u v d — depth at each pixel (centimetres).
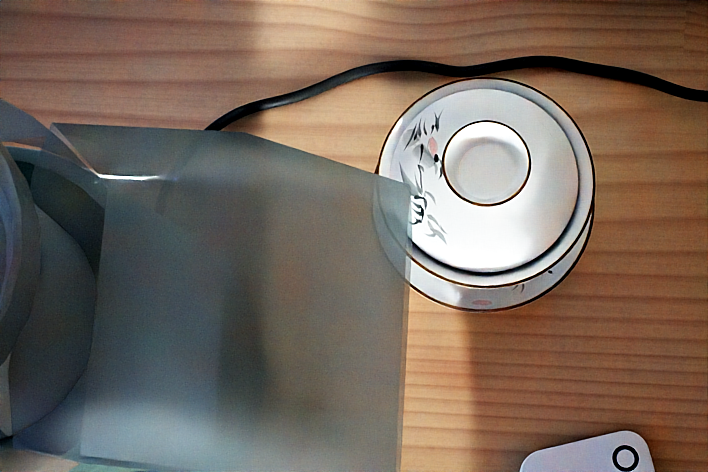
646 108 65.2
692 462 61.1
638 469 60.2
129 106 66.9
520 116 58.0
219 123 65.1
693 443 61.3
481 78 59.3
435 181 57.2
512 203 56.7
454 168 56.9
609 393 62.0
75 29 68.0
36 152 46.7
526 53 66.2
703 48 65.7
